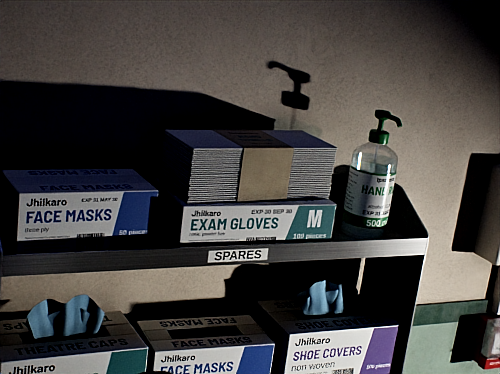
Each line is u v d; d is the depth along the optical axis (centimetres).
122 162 127.9
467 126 152.8
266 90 134.2
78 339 122.2
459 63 148.0
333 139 142.0
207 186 119.5
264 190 123.8
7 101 118.3
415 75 145.0
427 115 148.5
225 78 130.8
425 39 143.7
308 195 127.9
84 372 119.3
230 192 121.4
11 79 117.7
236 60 130.6
